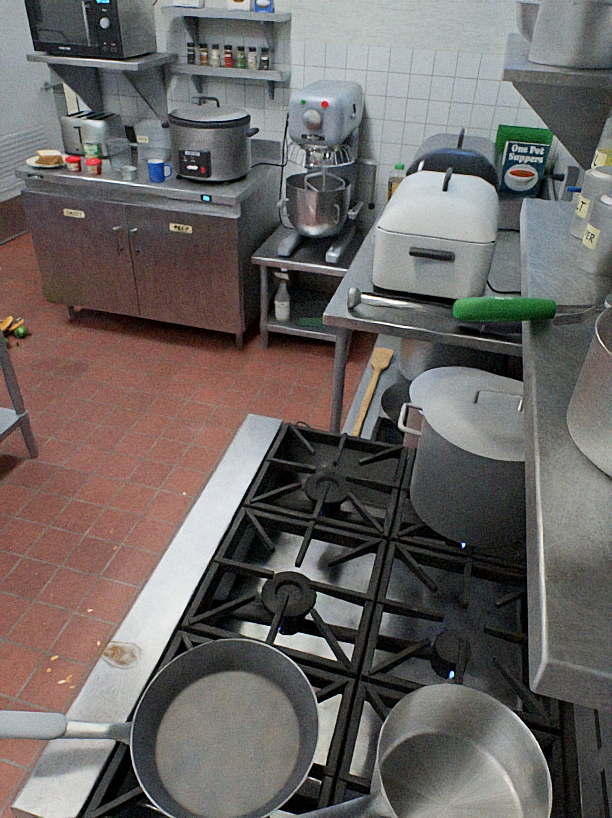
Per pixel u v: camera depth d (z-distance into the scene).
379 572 1.125
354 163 3.227
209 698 0.911
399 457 1.431
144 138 3.240
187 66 3.169
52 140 4.919
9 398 3.051
